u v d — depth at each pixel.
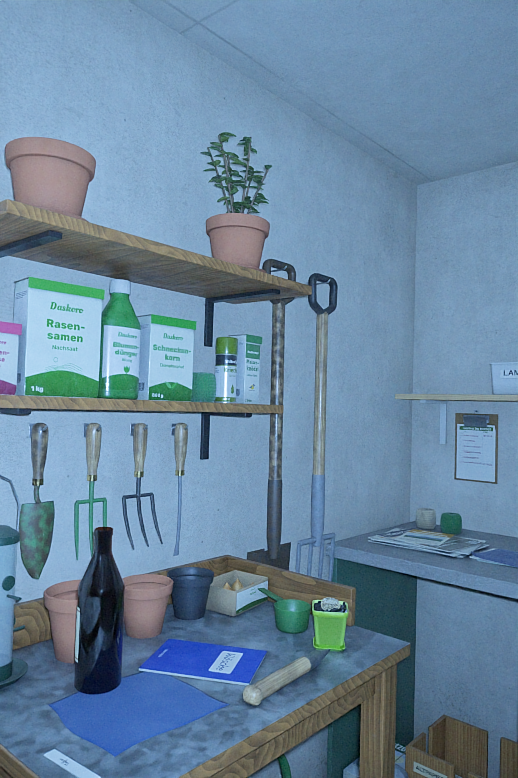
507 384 2.029
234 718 0.945
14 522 1.203
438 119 1.934
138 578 1.344
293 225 1.879
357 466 2.157
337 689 1.072
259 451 1.759
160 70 1.482
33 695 0.999
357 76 1.700
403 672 2.334
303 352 1.918
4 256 1.154
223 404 1.377
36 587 1.239
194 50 1.567
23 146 1.035
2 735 0.877
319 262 1.983
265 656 1.184
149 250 1.119
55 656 1.146
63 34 1.284
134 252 1.133
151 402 1.222
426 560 1.789
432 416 2.410
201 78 1.586
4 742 0.859
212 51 1.601
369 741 1.250
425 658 2.382
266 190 1.782
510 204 2.243
